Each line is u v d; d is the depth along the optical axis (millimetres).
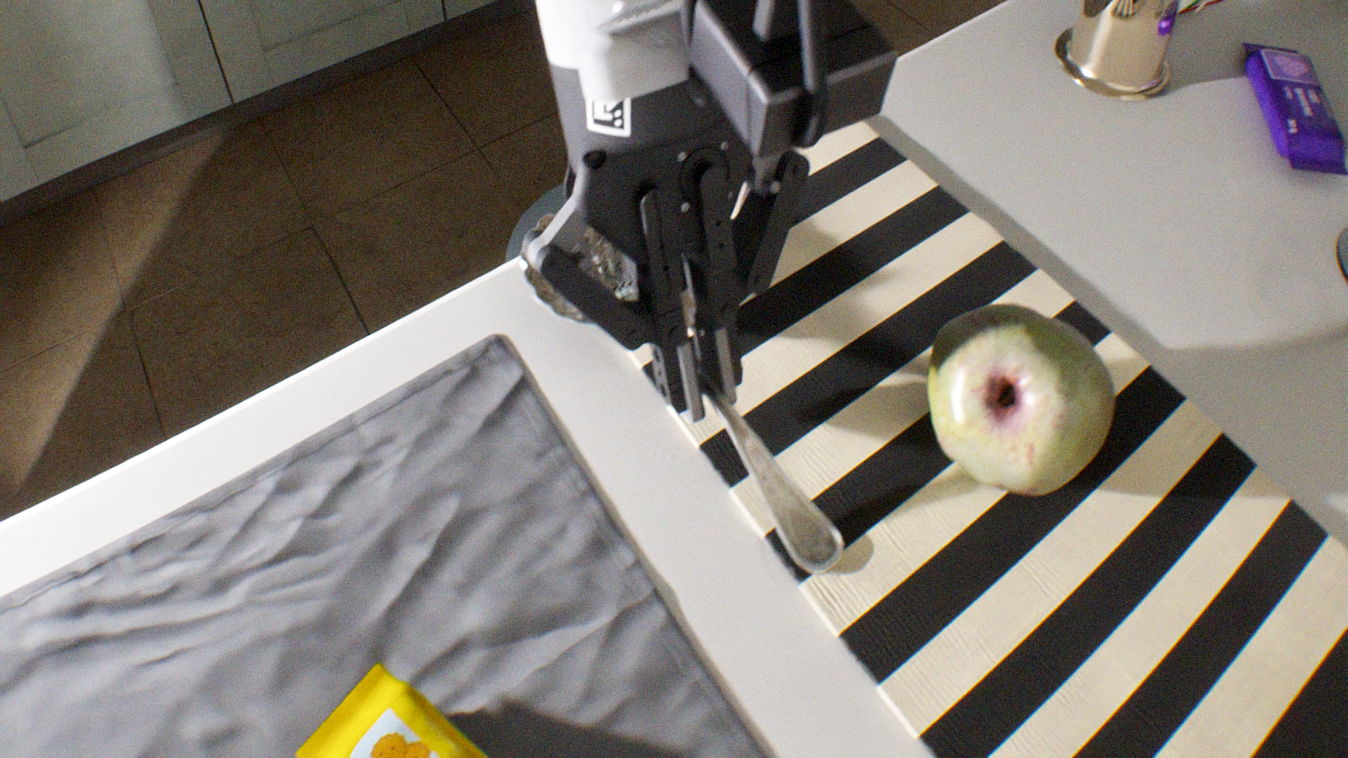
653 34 298
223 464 426
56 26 1398
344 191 1609
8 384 1333
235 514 408
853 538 394
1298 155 536
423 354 467
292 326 1412
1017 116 583
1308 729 323
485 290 494
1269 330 462
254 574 388
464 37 1913
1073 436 362
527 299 490
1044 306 477
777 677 358
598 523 403
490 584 386
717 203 385
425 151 1676
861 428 431
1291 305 472
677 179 384
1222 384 442
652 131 349
